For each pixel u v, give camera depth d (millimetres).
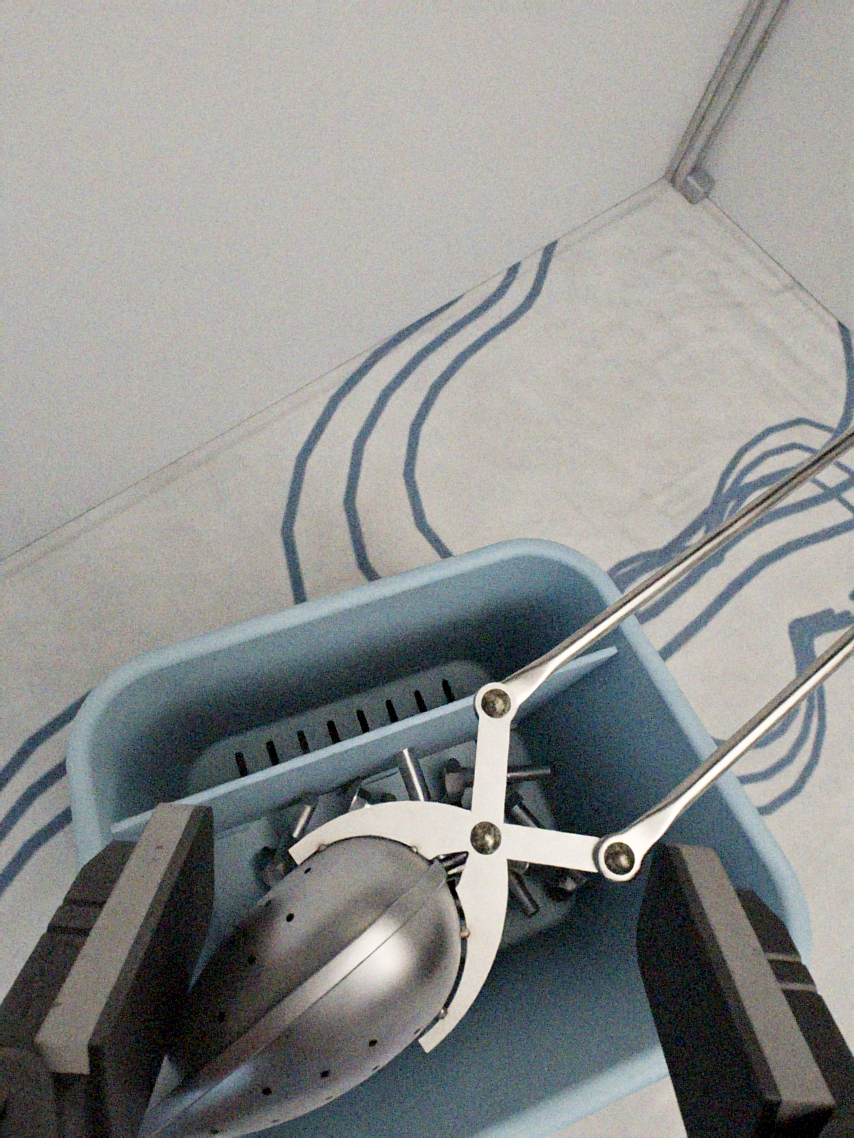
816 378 656
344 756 310
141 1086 87
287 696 418
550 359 635
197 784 452
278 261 464
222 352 500
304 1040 91
